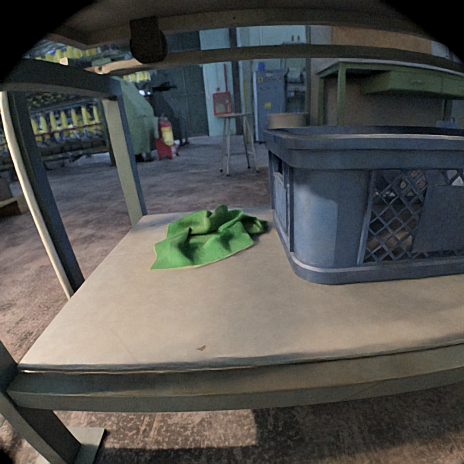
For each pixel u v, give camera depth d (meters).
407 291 0.345
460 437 0.327
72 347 0.295
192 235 0.569
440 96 1.924
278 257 0.457
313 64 2.131
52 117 3.288
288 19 0.493
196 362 0.268
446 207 0.312
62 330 0.322
